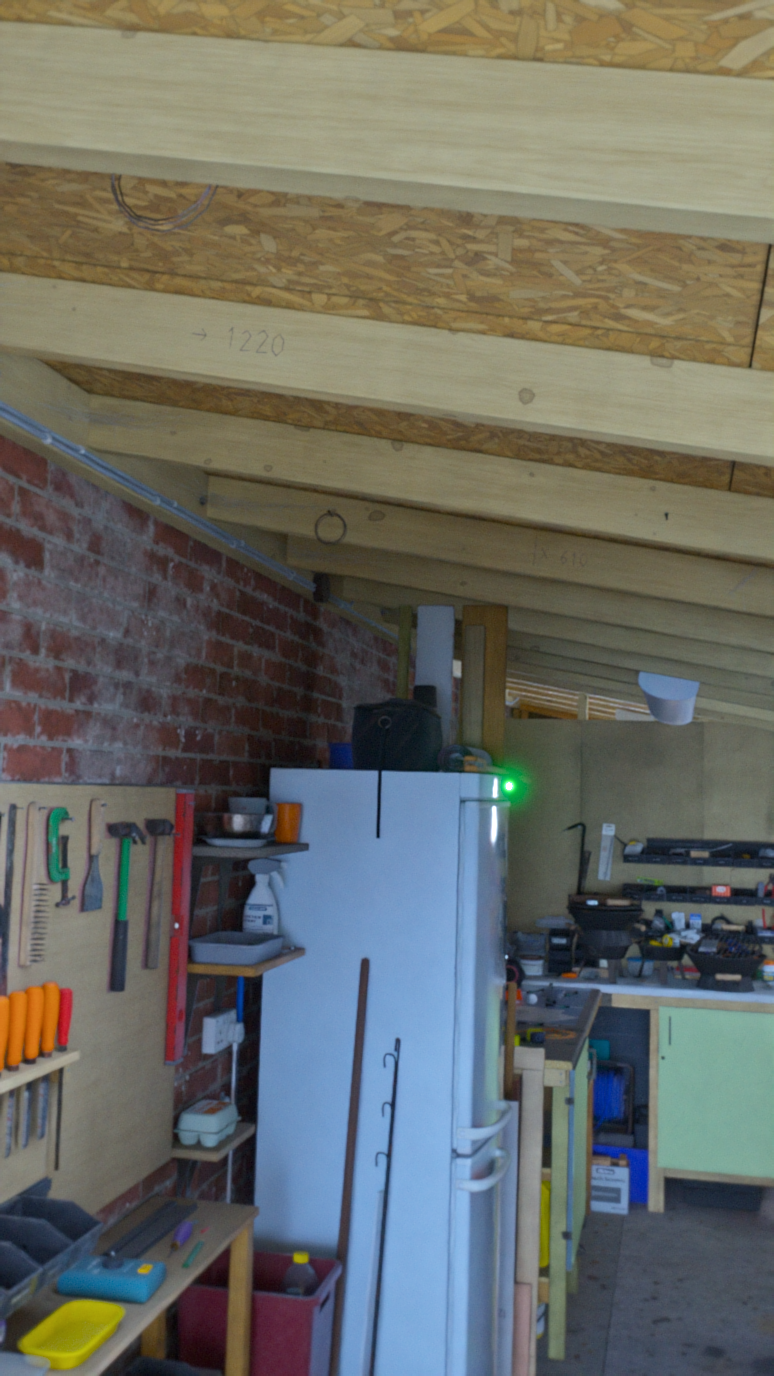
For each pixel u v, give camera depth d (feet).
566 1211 13.341
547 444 6.621
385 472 7.212
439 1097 10.249
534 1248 12.969
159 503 8.633
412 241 4.306
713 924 19.932
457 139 3.056
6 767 7.081
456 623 15.156
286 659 12.119
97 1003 7.928
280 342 5.271
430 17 2.956
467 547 9.118
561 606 10.937
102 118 3.280
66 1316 6.915
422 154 3.073
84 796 7.726
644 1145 18.570
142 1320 6.992
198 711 9.887
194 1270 7.736
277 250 4.657
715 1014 17.999
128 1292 7.198
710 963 18.034
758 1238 17.052
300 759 12.566
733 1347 13.645
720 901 19.582
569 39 2.926
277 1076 10.567
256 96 3.187
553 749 20.871
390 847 10.522
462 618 13.106
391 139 3.094
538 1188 13.077
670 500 6.835
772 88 2.895
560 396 4.983
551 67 3.018
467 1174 10.152
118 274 5.322
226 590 10.467
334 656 13.770
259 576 11.296
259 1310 9.092
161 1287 7.452
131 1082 8.434
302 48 3.170
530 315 4.775
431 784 10.490
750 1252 16.517
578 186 2.978
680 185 2.923
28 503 7.290
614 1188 17.924
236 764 10.748
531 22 2.890
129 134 3.258
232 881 10.680
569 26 2.875
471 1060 10.231
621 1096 18.681
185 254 4.906
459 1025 10.277
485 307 4.791
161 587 9.162
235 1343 8.751
